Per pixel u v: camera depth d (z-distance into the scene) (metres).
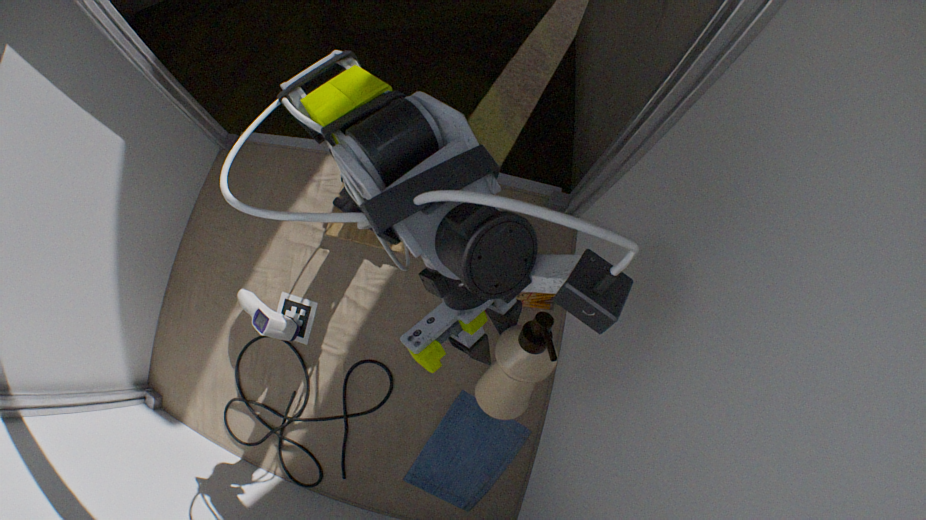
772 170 0.176
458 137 0.205
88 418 0.299
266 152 0.729
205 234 0.662
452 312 0.285
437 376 0.601
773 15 0.147
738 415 0.162
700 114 0.284
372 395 0.585
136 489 0.245
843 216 0.105
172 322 0.596
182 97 0.516
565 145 1.694
